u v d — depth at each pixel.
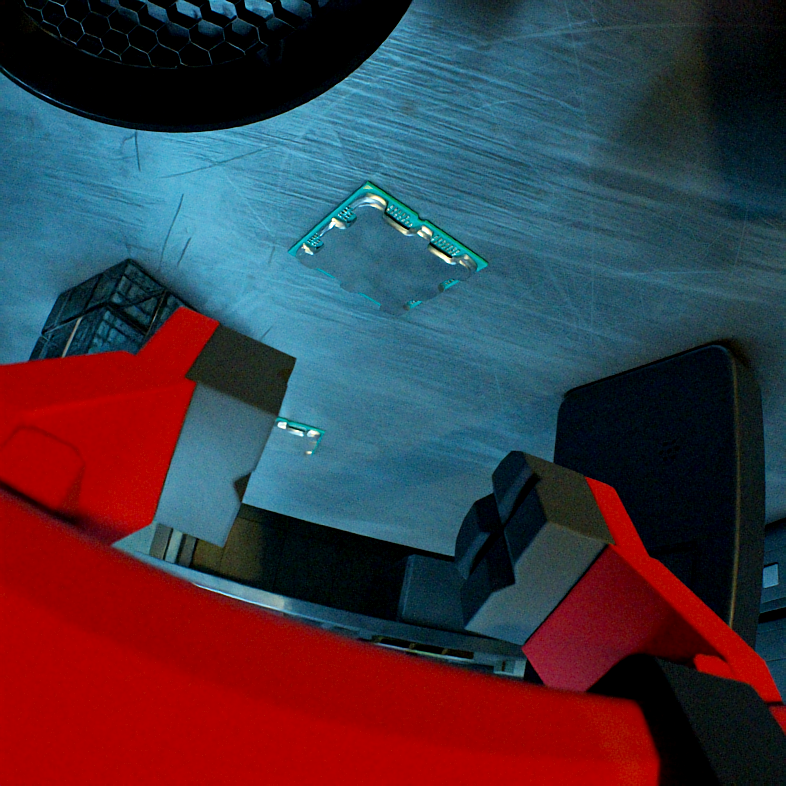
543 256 0.158
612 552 0.062
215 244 0.181
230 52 0.118
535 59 0.107
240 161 0.148
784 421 0.204
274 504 0.447
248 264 0.187
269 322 0.216
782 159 0.109
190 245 0.184
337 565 2.183
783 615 0.282
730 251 0.139
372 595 1.951
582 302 0.171
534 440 0.259
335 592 2.138
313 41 0.092
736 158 0.114
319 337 0.218
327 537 2.219
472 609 0.069
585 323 0.180
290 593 2.100
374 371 0.233
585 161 0.127
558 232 0.149
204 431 0.057
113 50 0.101
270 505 0.453
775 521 0.301
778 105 0.097
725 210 0.128
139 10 0.092
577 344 0.190
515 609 0.067
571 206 0.140
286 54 0.096
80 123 0.141
